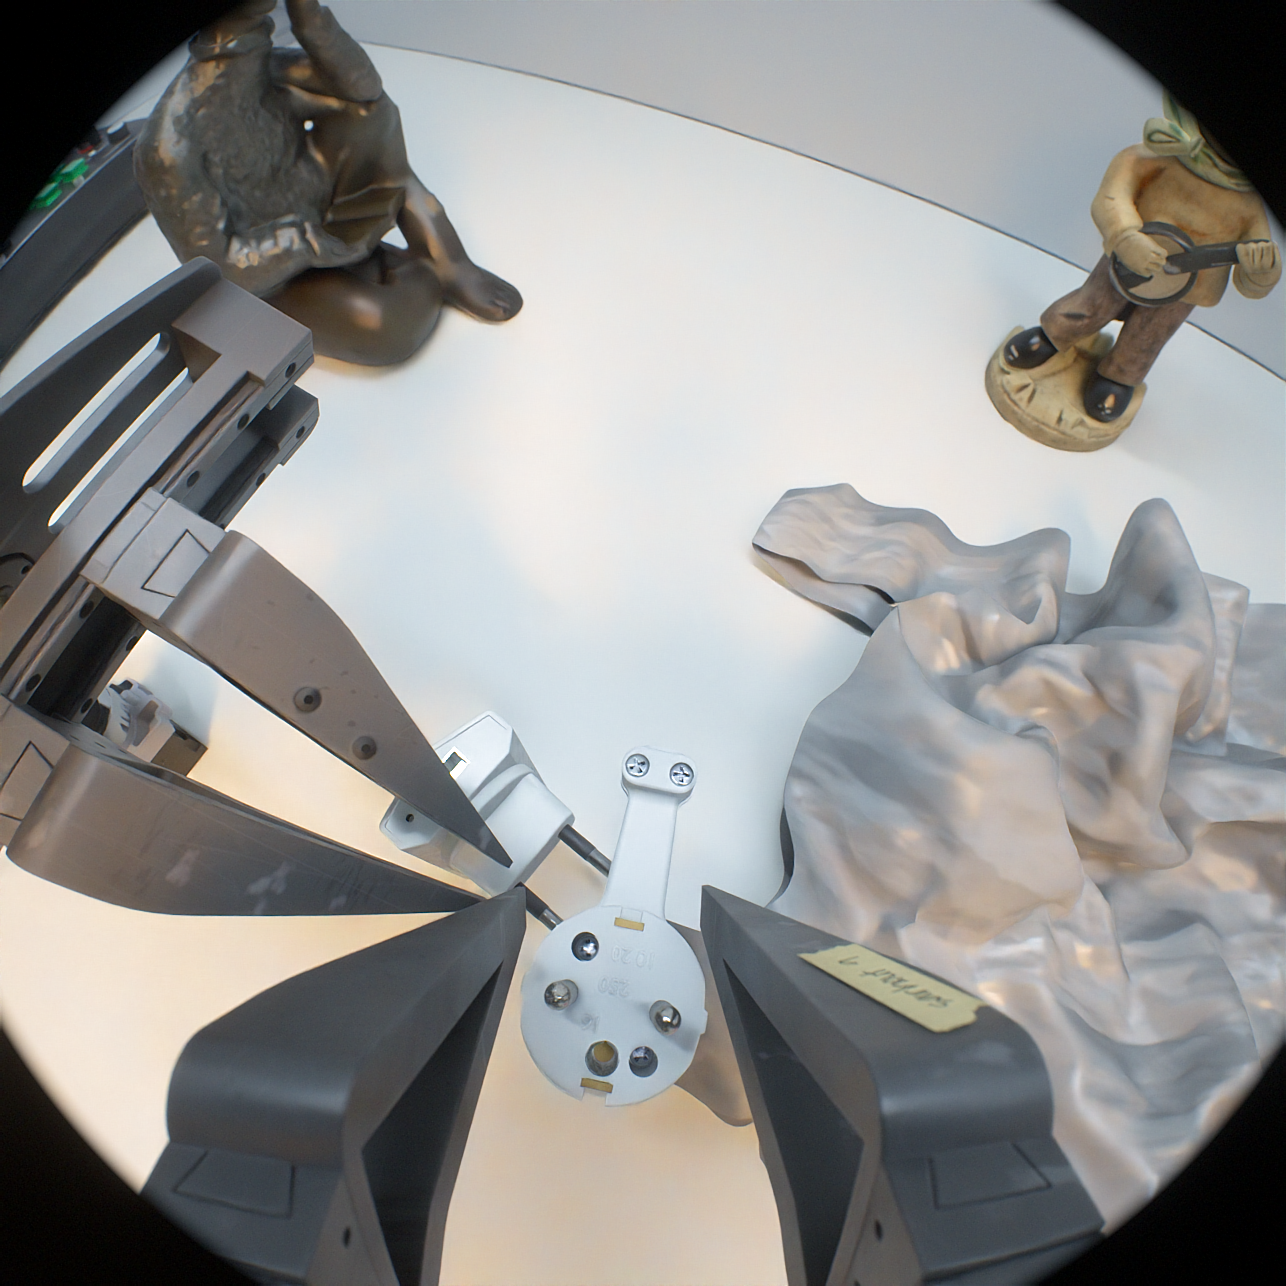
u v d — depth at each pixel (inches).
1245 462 11.82
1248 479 11.62
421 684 9.62
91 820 3.37
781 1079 3.80
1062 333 10.90
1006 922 7.38
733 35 14.87
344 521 10.94
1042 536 9.62
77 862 3.29
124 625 4.81
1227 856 7.92
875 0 12.44
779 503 10.67
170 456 4.30
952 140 14.06
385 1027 2.68
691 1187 6.85
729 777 9.02
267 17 8.30
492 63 19.26
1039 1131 2.32
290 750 9.15
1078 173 12.94
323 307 11.37
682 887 8.37
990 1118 2.31
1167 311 9.42
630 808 6.22
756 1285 6.35
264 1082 2.26
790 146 16.48
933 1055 2.46
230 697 9.50
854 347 12.92
